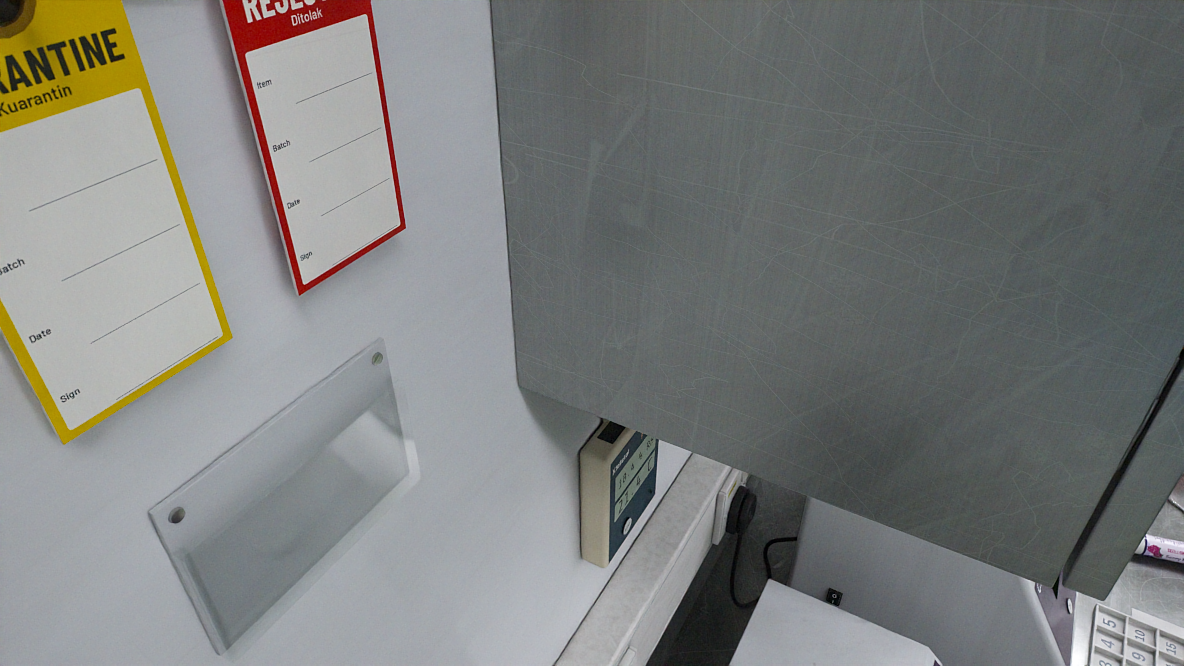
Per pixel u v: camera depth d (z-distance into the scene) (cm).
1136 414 30.7
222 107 25.5
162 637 29.7
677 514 84.0
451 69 34.8
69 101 20.3
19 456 23.0
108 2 20.4
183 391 27.3
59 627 25.8
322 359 33.0
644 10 32.2
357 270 33.3
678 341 40.4
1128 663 96.9
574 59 35.0
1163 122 25.4
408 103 33.0
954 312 32.2
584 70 35.0
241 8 23.8
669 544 80.8
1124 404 30.7
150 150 22.6
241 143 26.5
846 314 34.8
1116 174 26.8
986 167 28.8
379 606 42.4
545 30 35.0
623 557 79.9
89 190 21.4
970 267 30.9
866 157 30.8
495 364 45.8
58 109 20.1
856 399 36.8
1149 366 29.5
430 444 42.2
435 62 33.8
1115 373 30.3
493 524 51.6
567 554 65.4
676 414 43.2
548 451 56.0
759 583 106.9
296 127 26.8
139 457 26.6
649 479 70.3
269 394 30.9
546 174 39.1
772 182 33.3
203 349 26.1
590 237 39.8
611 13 33.0
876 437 37.3
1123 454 31.8
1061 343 30.7
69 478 24.6
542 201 40.1
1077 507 34.0
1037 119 27.2
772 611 83.9
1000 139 28.1
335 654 40.1
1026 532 35.9
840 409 37.5
